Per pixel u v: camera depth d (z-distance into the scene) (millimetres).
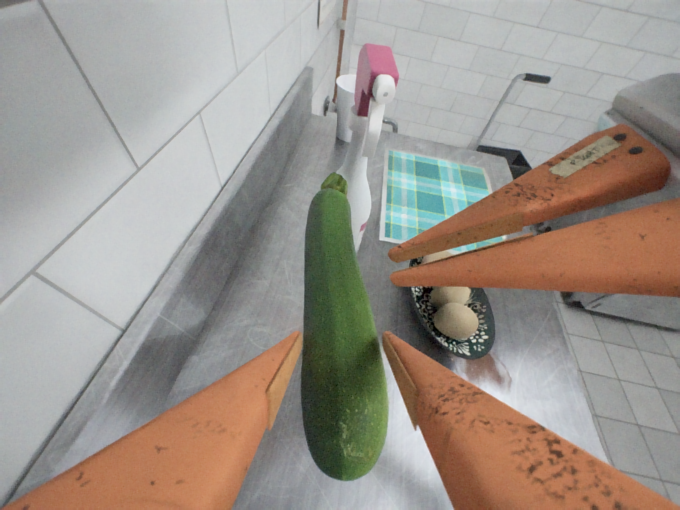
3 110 128
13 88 129
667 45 1149
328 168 552
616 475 55
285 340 146
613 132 133
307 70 576
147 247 240
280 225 447
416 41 1277
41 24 134
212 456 61
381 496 264
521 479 54
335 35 867
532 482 53
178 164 256
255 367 110
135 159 207
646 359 1441
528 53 1243
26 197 144
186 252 278
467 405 81
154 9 195
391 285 408
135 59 188
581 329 1495
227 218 331
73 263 177
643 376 1381
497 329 389
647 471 1132
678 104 118
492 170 632
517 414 77
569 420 330
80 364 199
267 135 418
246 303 360
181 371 303
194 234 292
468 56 1289
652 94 127
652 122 125
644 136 129
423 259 377
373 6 1206
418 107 1506
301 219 461
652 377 1385
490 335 332
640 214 107
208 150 300
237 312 351
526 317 408
